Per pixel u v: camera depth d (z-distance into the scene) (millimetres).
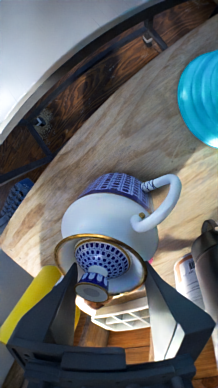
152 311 104
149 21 447
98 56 608
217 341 91
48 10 116
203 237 197
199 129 174
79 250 133
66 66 174
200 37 133
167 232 267
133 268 134
